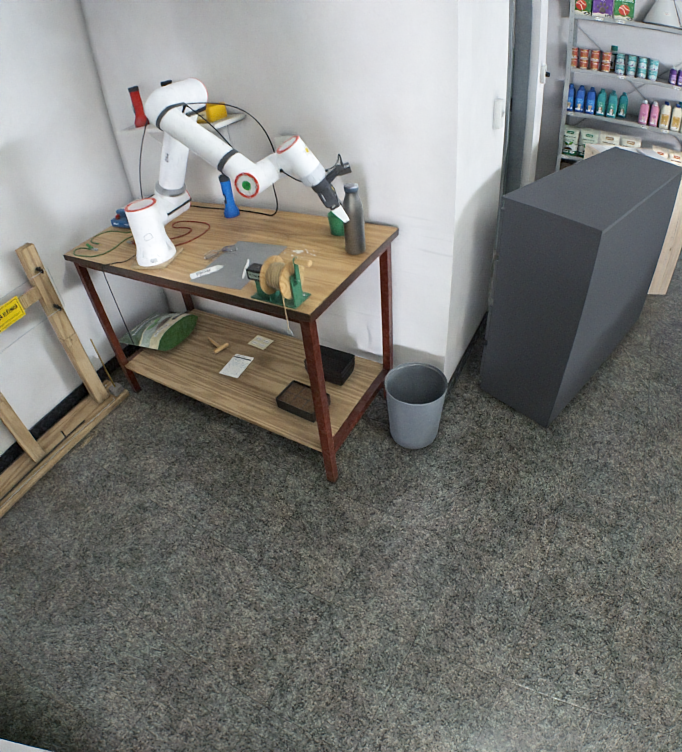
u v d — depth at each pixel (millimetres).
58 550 1690
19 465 2009
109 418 2260
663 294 2662
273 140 1672
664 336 2350
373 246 1539
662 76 2828
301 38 1340
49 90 1682
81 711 1204
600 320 1791
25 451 1983
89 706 1220
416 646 1348
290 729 1176
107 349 2478
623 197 1536
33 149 1732
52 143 1802
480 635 1347
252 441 2075
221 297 1422
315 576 1572
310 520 1749
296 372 2095
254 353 2224
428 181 1481
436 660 1305
